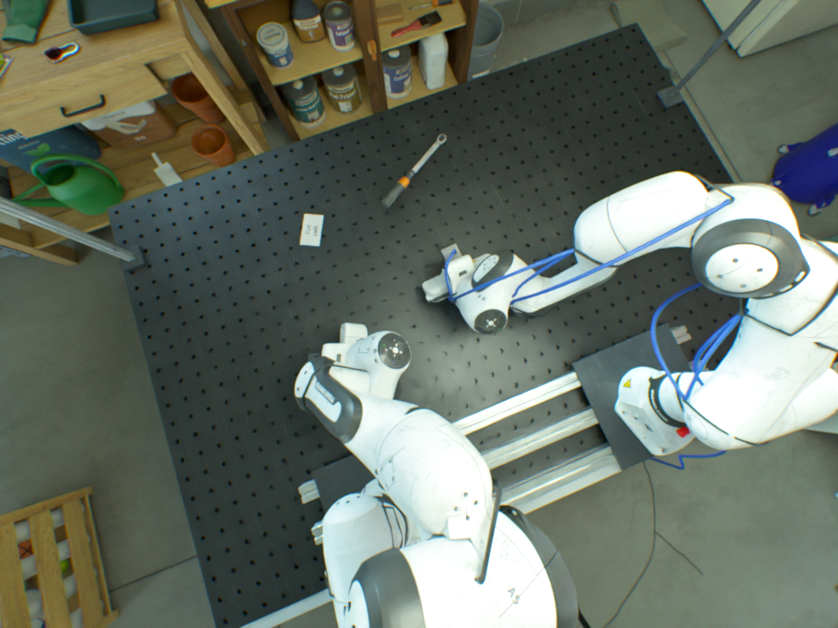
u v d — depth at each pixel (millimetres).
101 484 1645
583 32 2099
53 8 1040
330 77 1673
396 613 271
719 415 594
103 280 1819
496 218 1106
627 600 1567
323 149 1147
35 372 1736
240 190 1120
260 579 924
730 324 576
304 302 1056
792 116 2003
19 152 1509
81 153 1626
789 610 1561
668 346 990
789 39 2027
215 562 931
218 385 1012
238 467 973
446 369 1022
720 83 2040
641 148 1151
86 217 1645
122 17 994
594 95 1186
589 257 614
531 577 322
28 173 1688
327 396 532
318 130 1839
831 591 1575
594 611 1558
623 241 564
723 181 1131
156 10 1017
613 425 951
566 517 1626
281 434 989
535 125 1165
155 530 1611
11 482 1646
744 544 1608
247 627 907
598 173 1134
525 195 1120
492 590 299
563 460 979
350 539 550
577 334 1042
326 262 1079
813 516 1630
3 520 1286
